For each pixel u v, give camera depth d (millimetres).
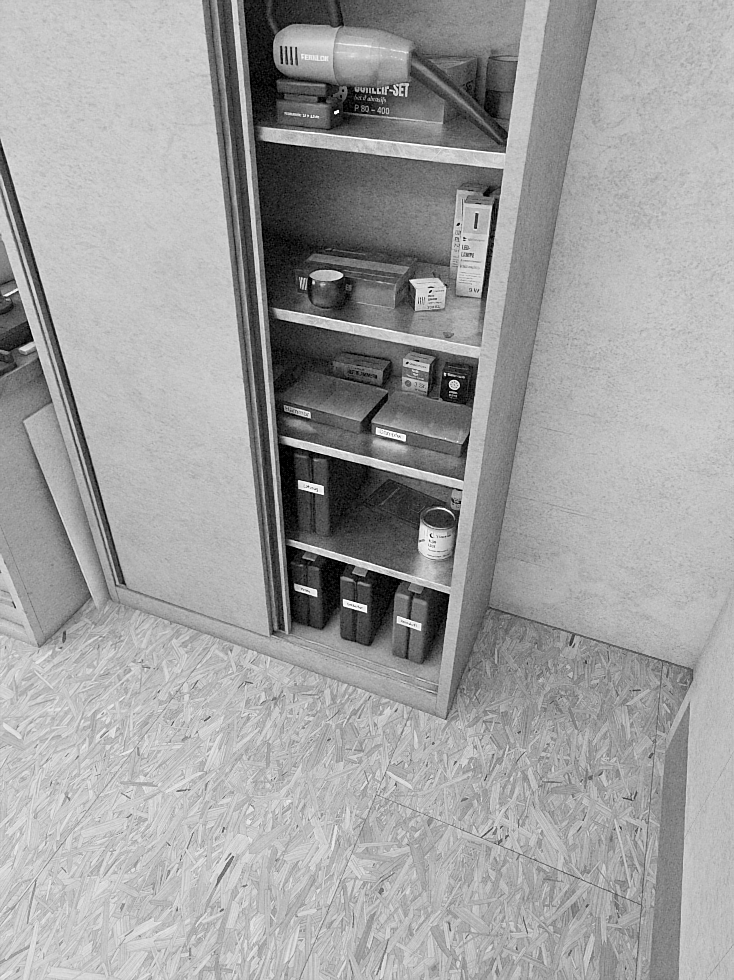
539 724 2066
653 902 1695
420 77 1242
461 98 1237
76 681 2160
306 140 1328
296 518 2060
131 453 1946
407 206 1743
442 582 1861
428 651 2163
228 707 2093
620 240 1612
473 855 1768
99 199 1511
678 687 2181
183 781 1909
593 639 2323
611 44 1420
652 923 1659
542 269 1624
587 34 1384
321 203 1826
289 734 2025
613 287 1675
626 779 1937
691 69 1395
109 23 1289
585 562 2163
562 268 1695
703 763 1546
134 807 1852
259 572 2026
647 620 2198
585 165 1555
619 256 1632
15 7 1343
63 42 1344
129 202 1486
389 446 1744
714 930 1211
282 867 1738
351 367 1977
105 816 1833
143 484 2003
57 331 1786
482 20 1470
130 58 1309
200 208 1428
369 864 1746
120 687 2145
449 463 1690
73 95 1397
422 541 1909
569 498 2055
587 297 1711
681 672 2226
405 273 1593
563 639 2321
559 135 1378
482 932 1635
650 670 2229
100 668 2199
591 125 1509
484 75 1523
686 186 1505
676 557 2028
